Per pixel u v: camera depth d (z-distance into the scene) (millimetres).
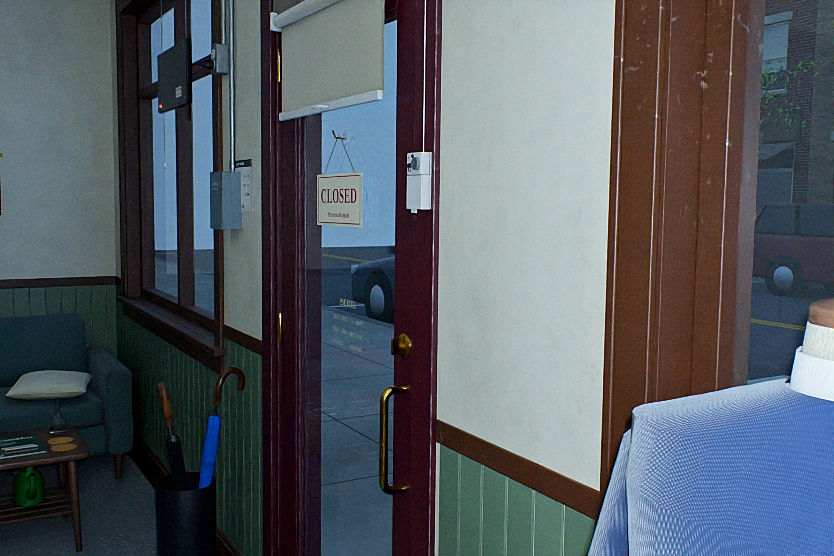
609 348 1295
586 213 1356
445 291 1741
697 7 1213
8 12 4544
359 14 1990
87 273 4859
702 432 727
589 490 1362
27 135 4640
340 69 2093
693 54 1217
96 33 4778
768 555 644
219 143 3033
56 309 4786
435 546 1813
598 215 1332
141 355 4371
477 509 1657
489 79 1579
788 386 725
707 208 1231
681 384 1261
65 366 4518
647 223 1224
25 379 4166
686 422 747
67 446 3430
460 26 1658
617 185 1269
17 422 4002
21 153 4632
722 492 690
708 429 724
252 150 2761
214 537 2873
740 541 662
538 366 1479
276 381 2638
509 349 1552
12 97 4587
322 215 2302
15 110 4600
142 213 4603
